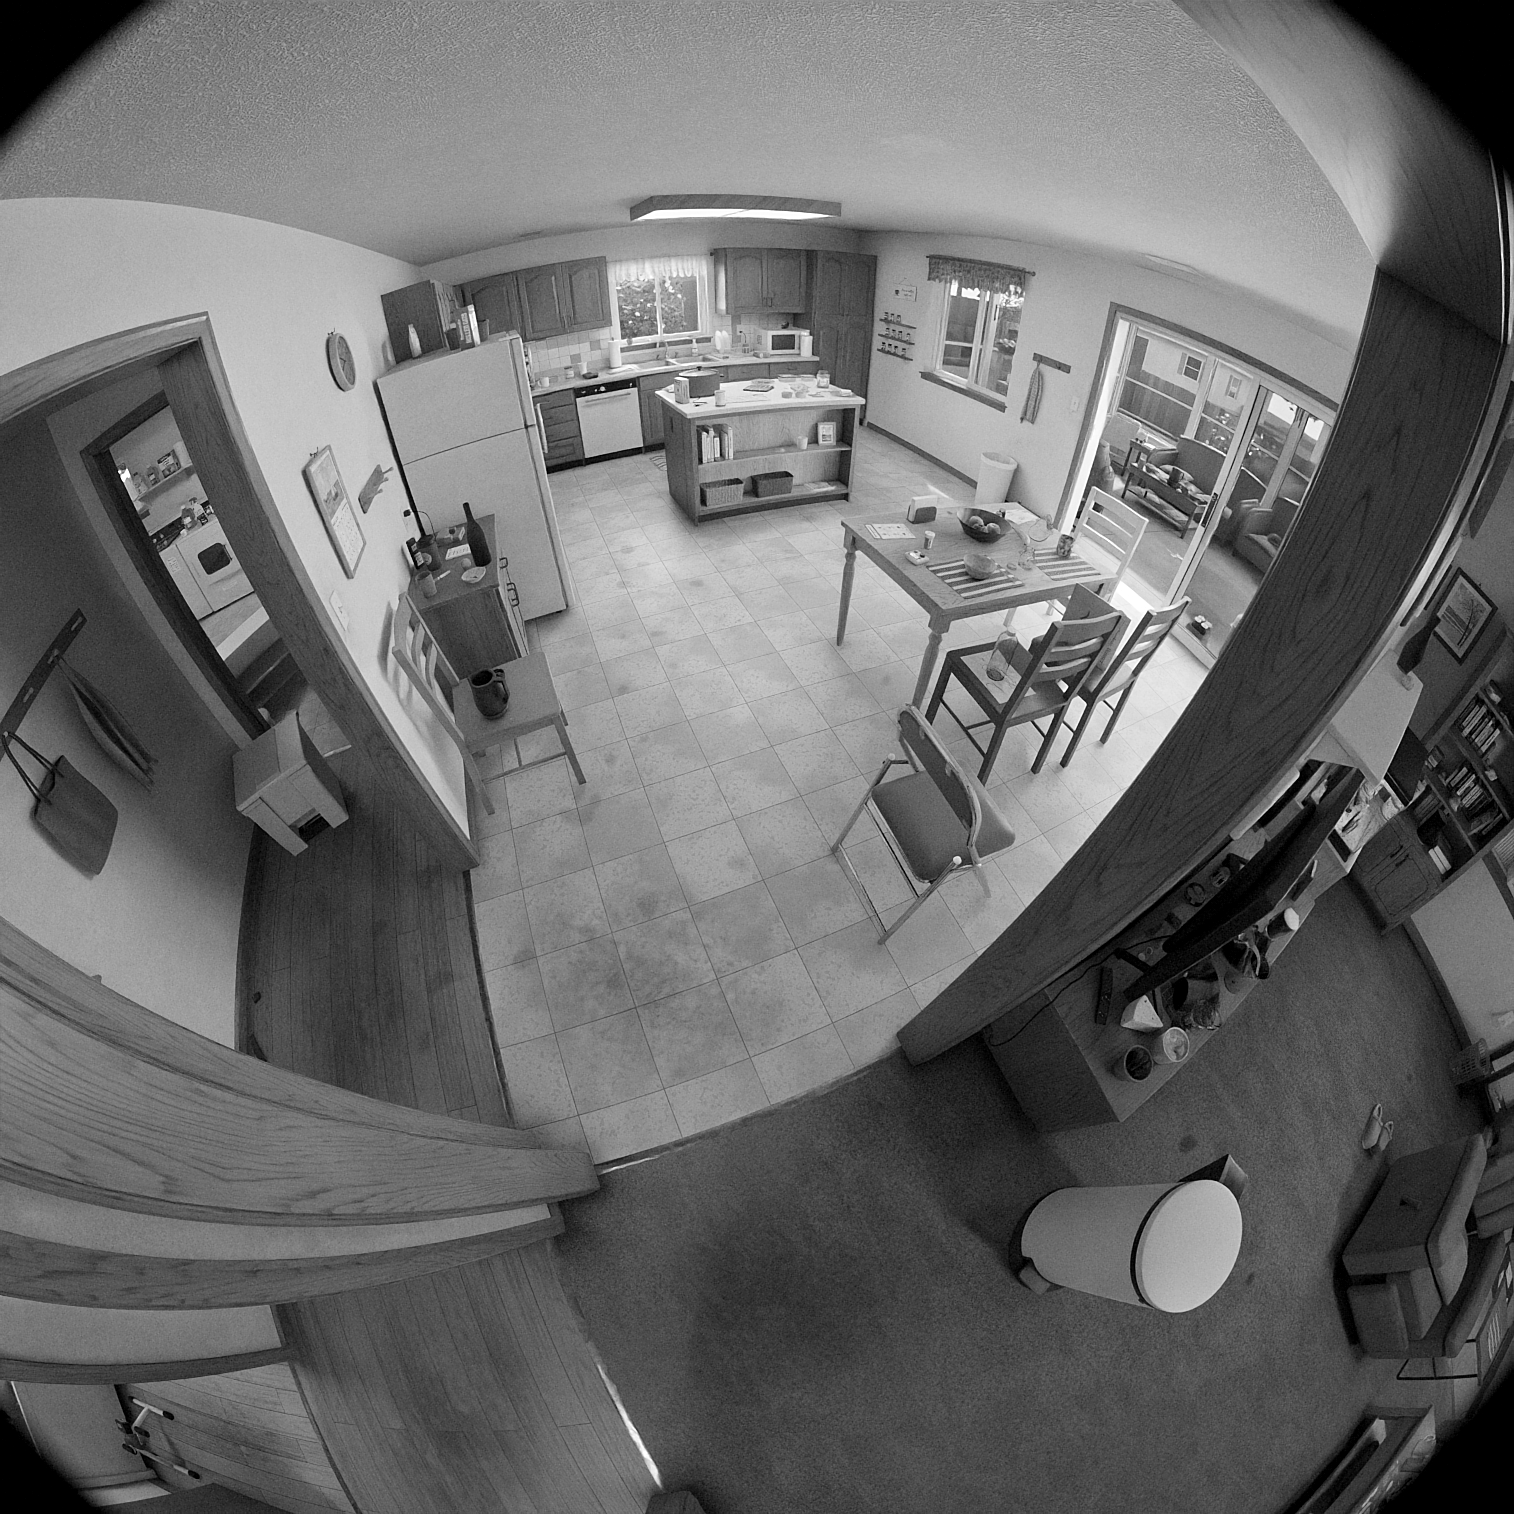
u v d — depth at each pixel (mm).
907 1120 1529
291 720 2086
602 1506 612
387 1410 731
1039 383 3270
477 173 987
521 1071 1637
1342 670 295
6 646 635
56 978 229
